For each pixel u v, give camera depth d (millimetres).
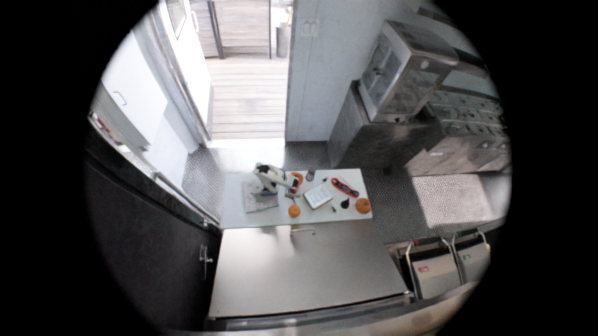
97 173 243
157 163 1451
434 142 1453
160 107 1304
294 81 1517
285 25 2832
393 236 1882
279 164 2155
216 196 1911
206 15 2347
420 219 1994
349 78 1532
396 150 1828
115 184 285
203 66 2114
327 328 228
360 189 990
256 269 689
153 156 1397
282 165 2153
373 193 2093
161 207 442
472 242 854
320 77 1504
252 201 887
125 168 313
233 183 940
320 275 679
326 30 1170
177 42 1327
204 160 2090
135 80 999
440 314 227
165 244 432
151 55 1154
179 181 1828
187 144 1989
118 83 849
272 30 3598
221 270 676
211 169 2047
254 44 2831
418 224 1964
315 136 2208
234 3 2264
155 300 354
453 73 1503
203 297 627
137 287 304
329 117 1940
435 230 1946
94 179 235
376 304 594
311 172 906
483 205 2152
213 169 2049
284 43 2913
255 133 2331
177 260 482
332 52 1316
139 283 313
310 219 891
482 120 1507
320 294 621
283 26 2851
